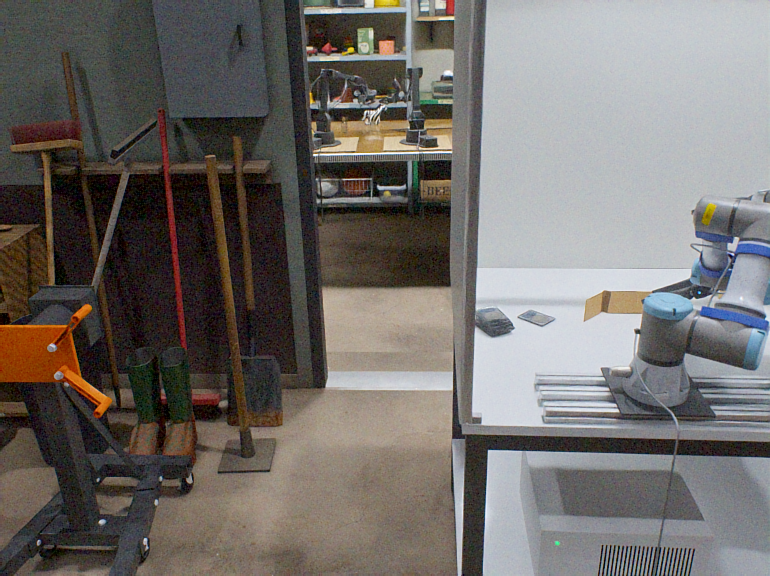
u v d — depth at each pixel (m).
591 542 1.685
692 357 1.605
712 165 1.981
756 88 1.889
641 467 1.893
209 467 2.615
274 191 2.746
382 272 4.409
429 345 3.477
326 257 4.687
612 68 1.893
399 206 5.532
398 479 2.522
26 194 2.801
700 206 1.346
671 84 1.899
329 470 2.580
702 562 1.686
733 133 1.941
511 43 1.884
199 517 2.365
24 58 2.587
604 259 2.118
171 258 2.886
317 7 5.021
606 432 1.361
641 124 1.948
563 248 2.113
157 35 2.428
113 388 2.953
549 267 2.141
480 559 1.531
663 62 1.878
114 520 2.163
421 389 3.089
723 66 1.872
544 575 1.739
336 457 2.651
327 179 5.493
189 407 2.660
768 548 1.874
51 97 2.641
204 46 2.435
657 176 2.004
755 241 1.278
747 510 2.009
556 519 1.714
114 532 2.114
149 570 2.153
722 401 1.398
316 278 2.897
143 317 3.007
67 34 2.545
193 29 2.414
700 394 1.394
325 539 2.254
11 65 2.600
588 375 1.485
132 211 2.809
